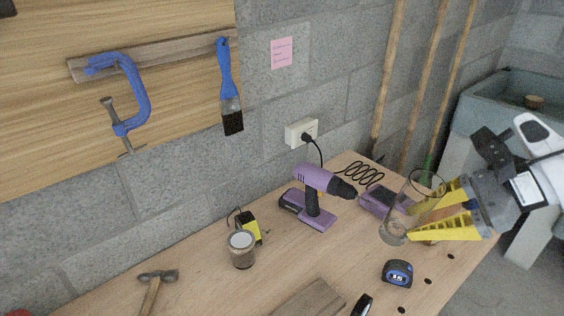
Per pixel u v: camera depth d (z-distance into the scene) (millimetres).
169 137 735
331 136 1214
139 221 824
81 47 548
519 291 1747
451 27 1443
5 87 507
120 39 581
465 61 1717
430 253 884
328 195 1090
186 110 733
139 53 592
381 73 1242
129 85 627
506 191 415
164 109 697
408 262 786
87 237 748
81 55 554
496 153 386
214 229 974
